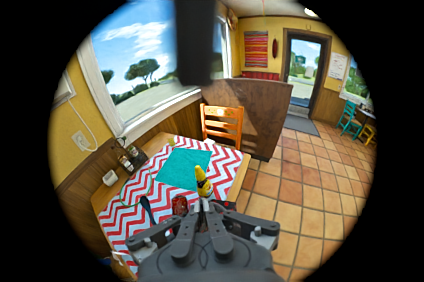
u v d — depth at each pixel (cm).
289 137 172.4
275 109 90.5
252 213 90.5
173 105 95.4
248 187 114.2
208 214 9.7
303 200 87.0
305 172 113.0
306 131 179.4
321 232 54.2
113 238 23.9
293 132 182.6
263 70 215.5
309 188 95.1
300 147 149.3
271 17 120.9
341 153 118.6
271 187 108.7
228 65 184.0
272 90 81.2
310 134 171.2
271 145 117.3
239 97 101.9
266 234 5.9
